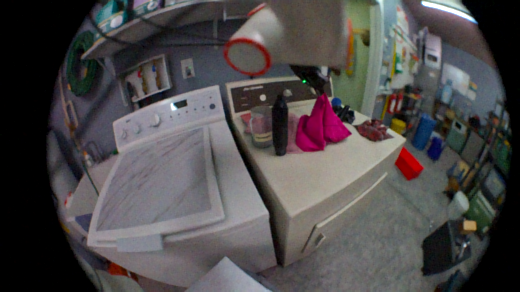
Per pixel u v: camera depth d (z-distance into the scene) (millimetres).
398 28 1141
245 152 581
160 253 212
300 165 415
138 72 436
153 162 385
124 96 448
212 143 520
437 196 1034
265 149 483
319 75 330
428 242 593
